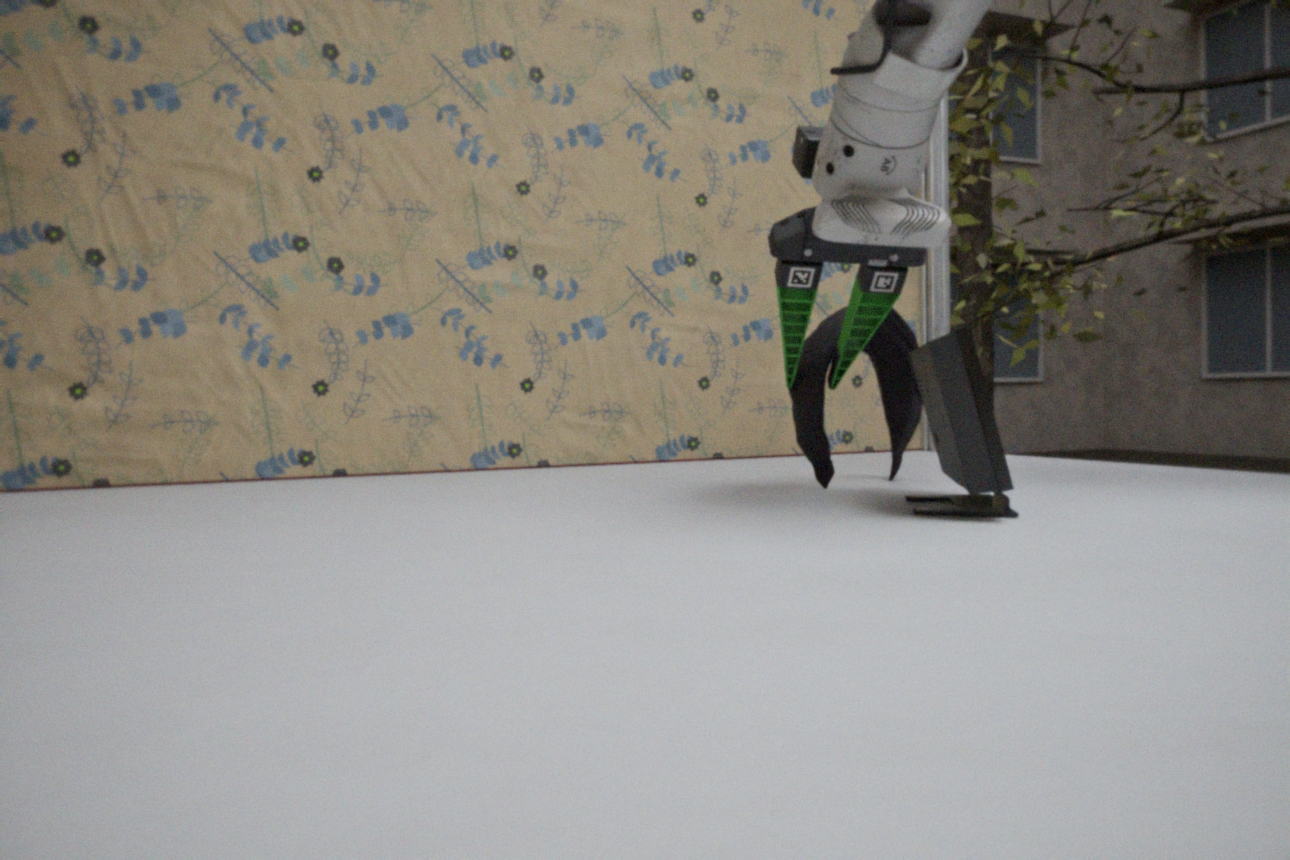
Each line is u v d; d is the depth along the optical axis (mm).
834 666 300
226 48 1008
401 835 189
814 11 1279
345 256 1058
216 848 184
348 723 255
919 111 621
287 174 1033
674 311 1210
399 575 468
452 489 902
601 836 187
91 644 342
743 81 1241
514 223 1129
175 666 312
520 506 754
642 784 212
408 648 331
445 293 1100
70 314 958
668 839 185
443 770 222
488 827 192
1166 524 595
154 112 983
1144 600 385
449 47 1096
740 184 1242
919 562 479
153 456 989
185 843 186
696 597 406
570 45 1151
